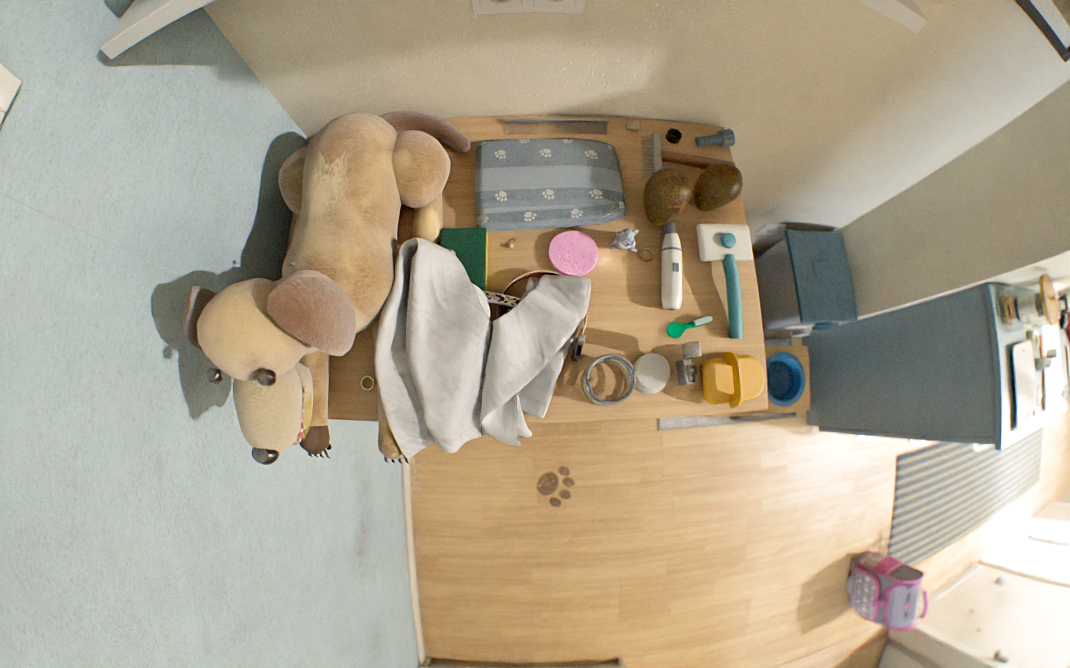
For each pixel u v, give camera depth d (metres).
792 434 1.308
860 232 0.968
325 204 0.455
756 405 0.563
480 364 0.531
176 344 0.368
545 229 0.608
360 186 0.471
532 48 0.493
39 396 0.167
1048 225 0.315
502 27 0.450
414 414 0.503
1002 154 0.402
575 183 0.592
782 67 0.472
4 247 0.123
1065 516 0.822
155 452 0.315
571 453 1.304
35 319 0.166
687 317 0.586
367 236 0.468
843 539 1.227
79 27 0.130
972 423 0.568
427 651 1.169
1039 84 0.211
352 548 0.808
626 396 0.515
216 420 0.435
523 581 1.226
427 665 1.113
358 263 0.449
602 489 1.283
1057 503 1.011
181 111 0.327
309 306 0.299
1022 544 1.111
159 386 0.335
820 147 0.667
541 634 1.189
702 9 0.394
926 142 0.541
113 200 0.253
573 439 1.312
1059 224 0.283
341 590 0.713
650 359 0.563
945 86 0.370
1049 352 0.447
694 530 1.254
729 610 1.193
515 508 1.272
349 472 0.852
